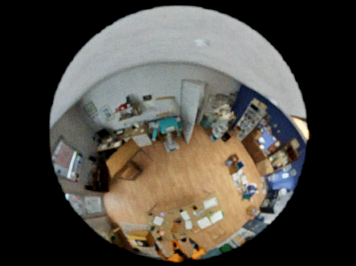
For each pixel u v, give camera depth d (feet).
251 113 6.021
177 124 5.269
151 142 7.906
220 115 8.143
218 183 5.126
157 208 3.520
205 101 7.604
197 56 1.604
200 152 7.676
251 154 6.382
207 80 5.363
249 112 6.220
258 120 5.299
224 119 8.265
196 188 5.035
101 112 3.863
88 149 3.143
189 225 1.516
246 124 7.101
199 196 4.449
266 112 3.513
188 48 0.969
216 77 5.127
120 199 3.201
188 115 6.160
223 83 5.823
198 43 0.540
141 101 5.356
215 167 6.372
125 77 3.077
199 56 1.560
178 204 3.966
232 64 1.225
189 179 5.686
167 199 4.277
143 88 4.504
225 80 5.479
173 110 7.125
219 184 5.033
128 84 3.650
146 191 4.577
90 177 1.989
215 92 6.781
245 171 5.359
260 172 4.220
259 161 4.773
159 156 7.241
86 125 3.153
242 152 7.308
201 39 0.415
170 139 6.560
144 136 6.562
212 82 5.616
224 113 9.444
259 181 3.615
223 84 5.942
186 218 1.927
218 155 7.330
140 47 0.613
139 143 7.130
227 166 6.091
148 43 0.537
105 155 5.942
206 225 1.343
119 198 3.238
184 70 4.222
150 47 0.755
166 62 3.111
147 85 4.436
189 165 6.671
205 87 6.163
